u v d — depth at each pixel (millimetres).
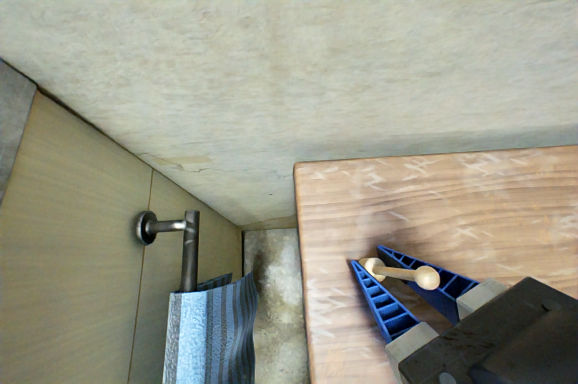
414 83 181
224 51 141
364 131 247
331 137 254
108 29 124
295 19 126
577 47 160
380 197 255
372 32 136
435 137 271
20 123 143
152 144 241
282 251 929
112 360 210
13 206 141
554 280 232
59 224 168
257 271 906
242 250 929
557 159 271
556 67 176
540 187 260
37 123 158
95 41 130
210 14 120
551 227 247
